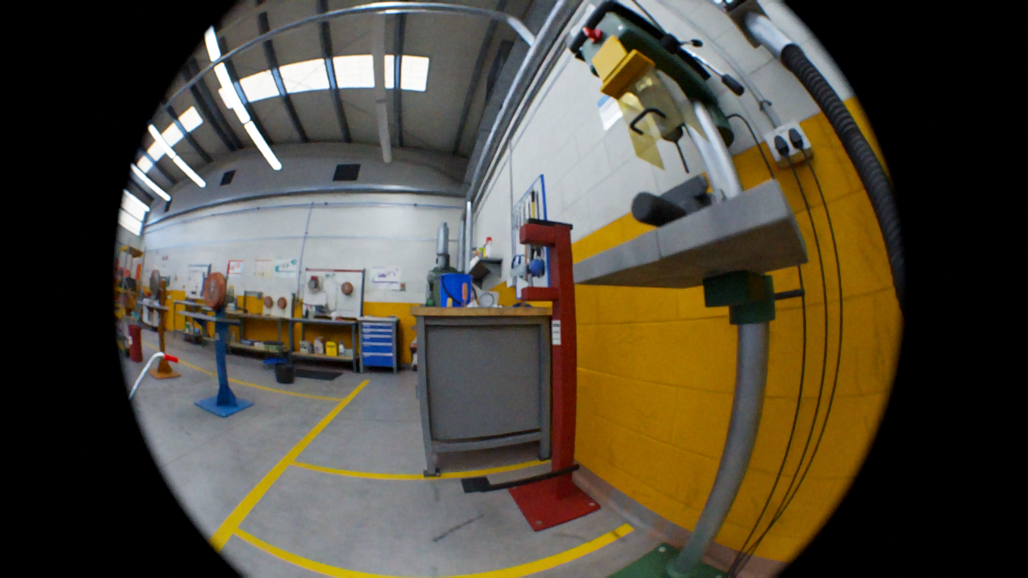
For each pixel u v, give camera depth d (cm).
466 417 115.8
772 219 9.4
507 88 224.2
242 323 297.1
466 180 428.7
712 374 47.8
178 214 193.9
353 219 412.1
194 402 57.4
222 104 138.9
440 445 106.3
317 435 113.4
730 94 33.0
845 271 13.6
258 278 324.9
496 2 157.2
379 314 407.6
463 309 117.3
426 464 110.2
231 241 299.1
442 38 213.5
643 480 60.8
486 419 118.8
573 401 86.4
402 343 413.6
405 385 288.1
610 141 87.5
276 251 346.8
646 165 70.9
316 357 308.1
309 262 372.3
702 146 35.5
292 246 361.6
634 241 23.1
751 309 27.8
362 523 51.7
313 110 298.4
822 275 18.2
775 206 9.0
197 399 65.1
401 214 445.2
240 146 291.7
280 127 306.8
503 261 228.6
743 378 28.3
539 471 106.8
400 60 242.3
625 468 70.6
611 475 76.6
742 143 35.6
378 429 147.5
